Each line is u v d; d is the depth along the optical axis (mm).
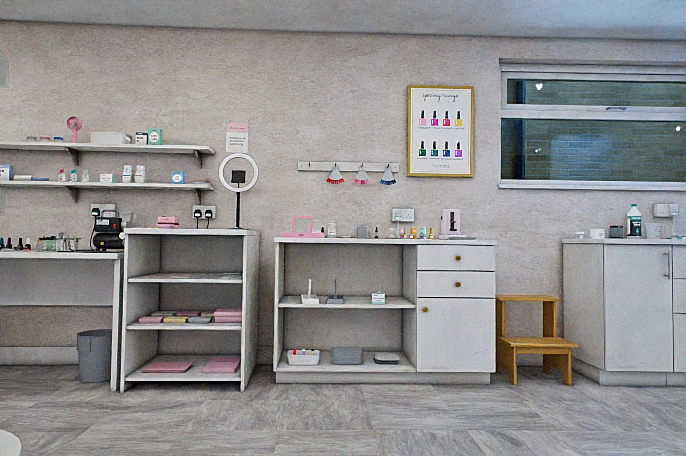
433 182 3436
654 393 2836
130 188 3317
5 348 3277
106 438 2087
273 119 3407
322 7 3083
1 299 3243
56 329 3309
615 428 2281
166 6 3105
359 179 3417
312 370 2871
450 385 2914
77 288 3264
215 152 3385
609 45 3514
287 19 3255
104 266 3274
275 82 3416
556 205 3464
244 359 2739
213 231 2733
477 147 3455
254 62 3415
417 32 3429
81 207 3340
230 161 3387
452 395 2724
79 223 3336
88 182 3160
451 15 3171
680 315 2940
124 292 2725
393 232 3312
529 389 2862
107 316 3324
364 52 3446
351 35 3446
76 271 3267
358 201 3412
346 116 3427
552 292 3443
